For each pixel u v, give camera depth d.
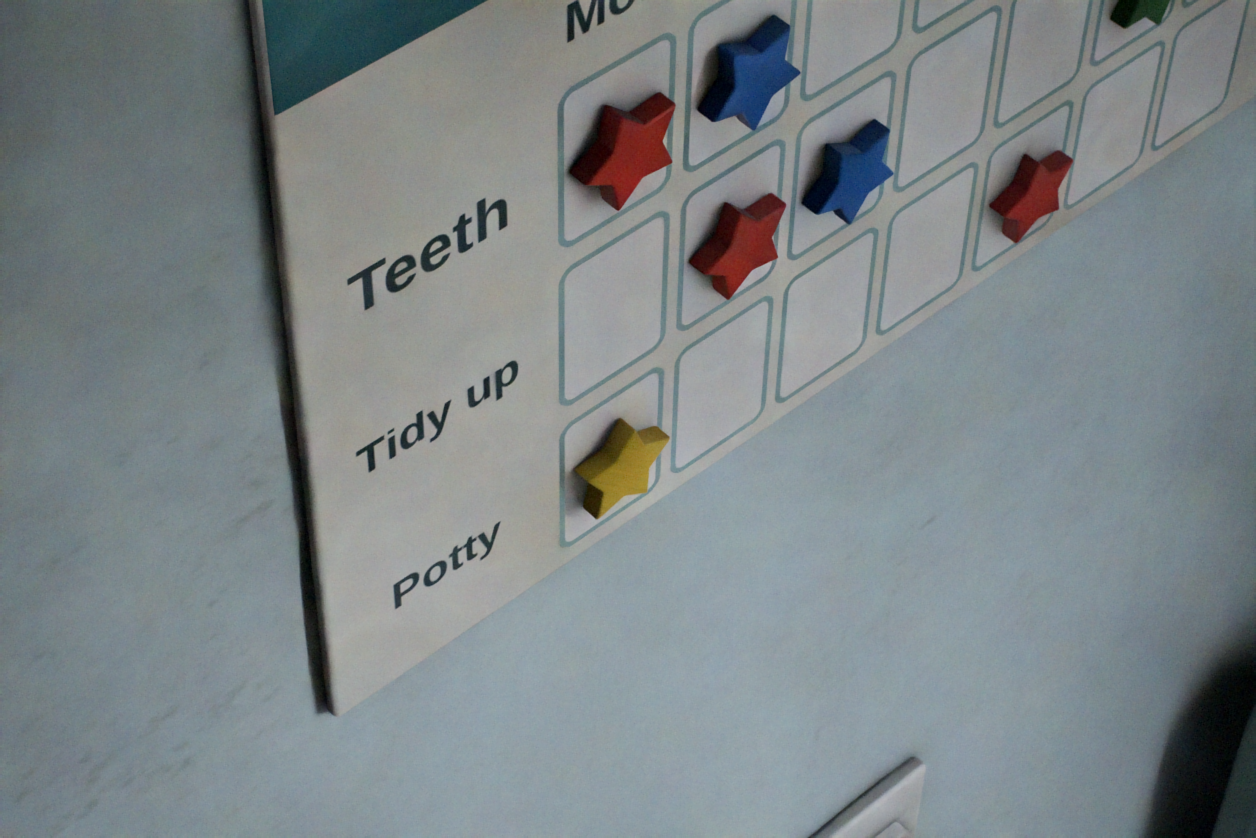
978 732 1.261
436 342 0.770
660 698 1.013
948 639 1.171
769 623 1.040
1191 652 1.405
